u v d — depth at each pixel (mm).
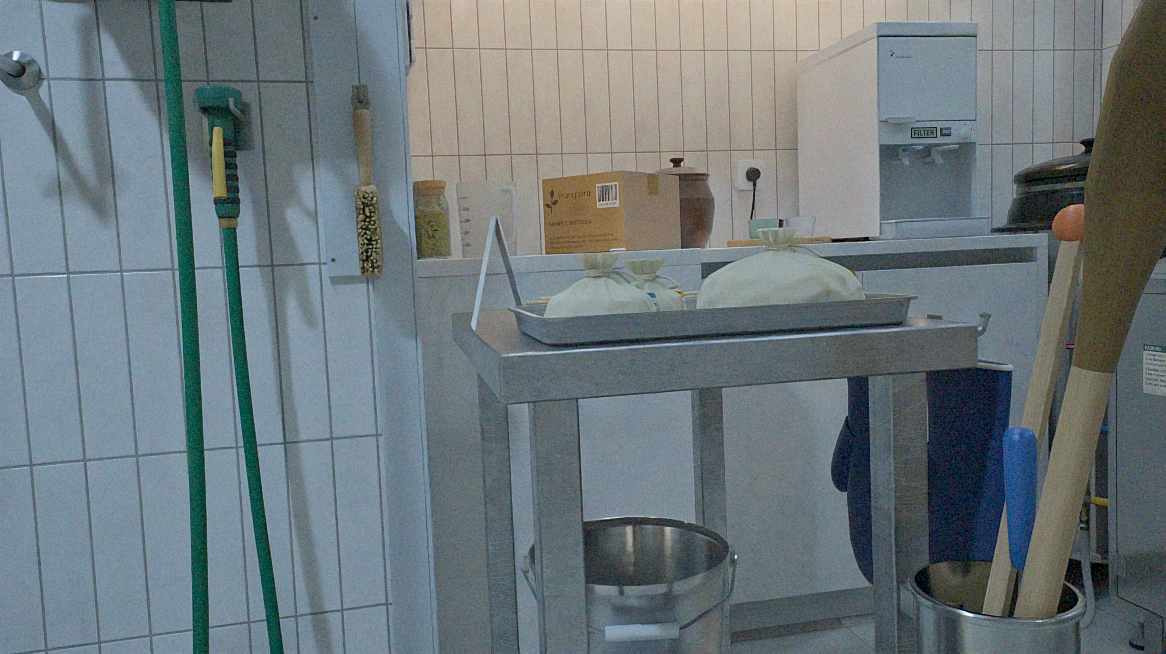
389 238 1308
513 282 927
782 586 1916
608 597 1028
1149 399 1728
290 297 1292
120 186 1233
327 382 1312
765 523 1897
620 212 1812
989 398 770
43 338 1226
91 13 1212
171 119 1020
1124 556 1813
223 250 1268
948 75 2007
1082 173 2059
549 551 709
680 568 1252
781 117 2394
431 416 1472
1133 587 1796
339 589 1336
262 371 1290
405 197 1309
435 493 1482
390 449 1330
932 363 739
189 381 1039
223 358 1277
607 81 2283
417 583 1353
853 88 2070
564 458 707
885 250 1915
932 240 1938
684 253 1549
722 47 2344
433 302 1460
